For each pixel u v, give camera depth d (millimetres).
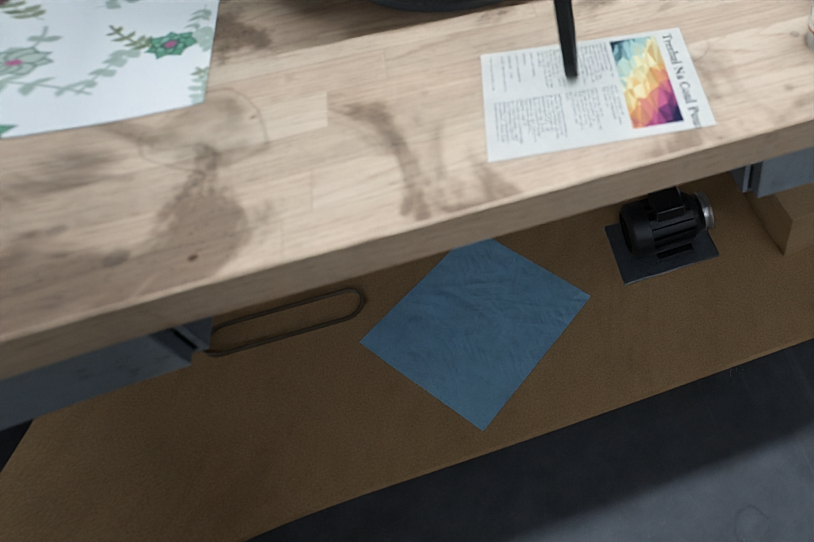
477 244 1231
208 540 914
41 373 484
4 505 971
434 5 622
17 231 463
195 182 490
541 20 620
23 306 426
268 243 454
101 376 506
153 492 956
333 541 1078
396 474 963
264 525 920
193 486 956
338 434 1000
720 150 525
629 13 628
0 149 512
